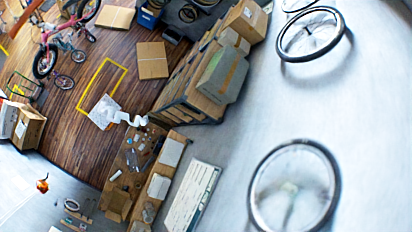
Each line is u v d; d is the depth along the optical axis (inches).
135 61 119.54
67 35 88.18
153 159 86.08
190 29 129.02
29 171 45.24
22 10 47.53
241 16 50.08
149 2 97.73
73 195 64.80
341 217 11.76
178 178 63.72
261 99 43.77
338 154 17.81
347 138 17.26
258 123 40.23
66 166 85.32
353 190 12.36
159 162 66.33
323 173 18.91
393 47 8.15
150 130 88.33
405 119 6.08
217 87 46.23
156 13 117.10
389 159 8.01
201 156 57.24
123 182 77.53
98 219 60.40
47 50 24.52
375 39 13.11
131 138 82.66
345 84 20.64
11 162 33.34
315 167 20.89
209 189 42.43
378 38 12.17
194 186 49.64
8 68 51.42
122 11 110.08
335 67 23.97
